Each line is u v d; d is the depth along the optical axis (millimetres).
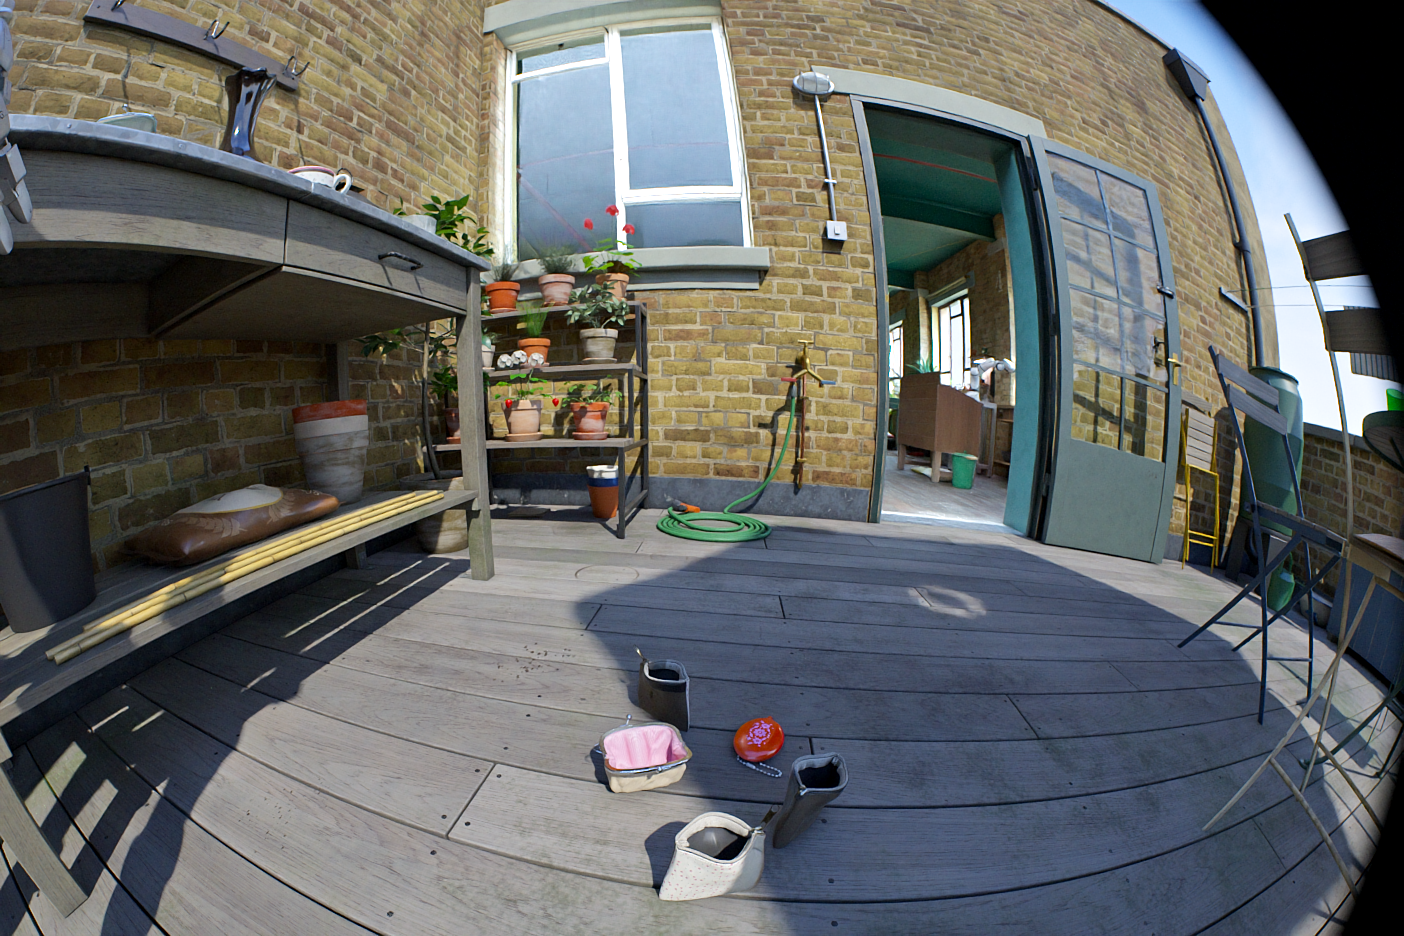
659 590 1223
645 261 1820
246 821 469
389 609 1138
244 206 450
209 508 733
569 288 1872
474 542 1294
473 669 864
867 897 369
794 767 466
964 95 1038
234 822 463
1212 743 319
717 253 1726
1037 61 699
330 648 936
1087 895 254
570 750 646
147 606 471
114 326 580
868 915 348
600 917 393
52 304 426
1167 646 650
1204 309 797
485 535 1290
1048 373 1442
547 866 463
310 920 357
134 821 414
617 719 713
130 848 371
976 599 1070
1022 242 1368
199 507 734
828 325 1742
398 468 1730
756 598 1151
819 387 1742
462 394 1170
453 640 977
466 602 1175
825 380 1702
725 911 387
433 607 1148
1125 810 326
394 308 933
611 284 1615
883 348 1690
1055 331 1326
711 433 2046
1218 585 952
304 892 393
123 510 735
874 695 717
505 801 551
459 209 1280
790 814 436
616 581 1294
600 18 1469
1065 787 414
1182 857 203
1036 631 856
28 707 262
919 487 3128
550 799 555
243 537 760
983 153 1287
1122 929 188
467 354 1132
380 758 618
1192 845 204
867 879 390
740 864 365
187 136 582
